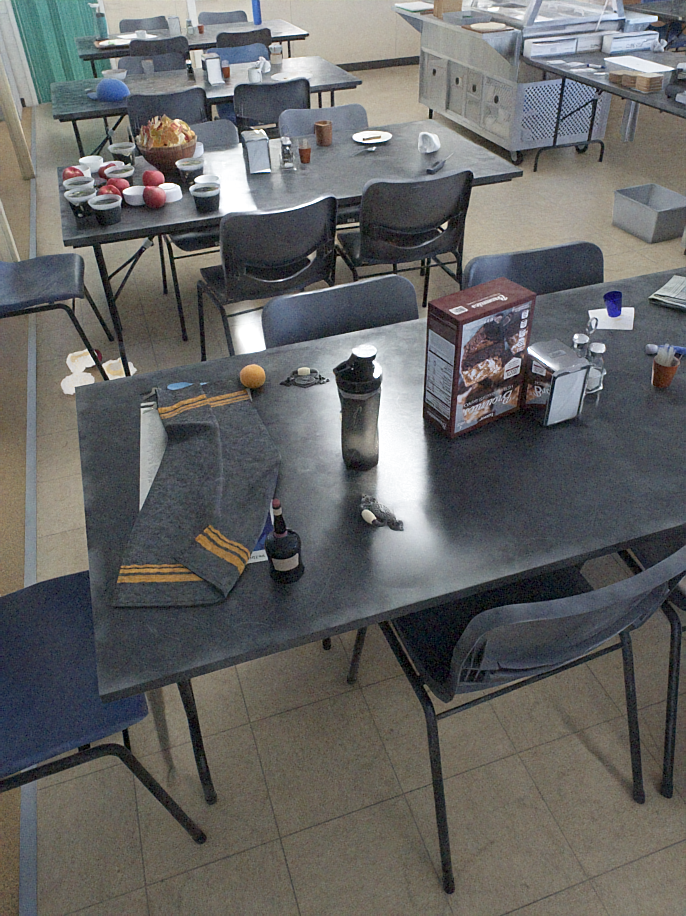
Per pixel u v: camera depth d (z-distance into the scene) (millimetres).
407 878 1534
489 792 1672
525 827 1608
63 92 4342
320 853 1580
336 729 1810
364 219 2751
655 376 1636
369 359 1308
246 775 1725
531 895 1500
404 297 1984
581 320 1906
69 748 1313
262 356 1820
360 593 1202
